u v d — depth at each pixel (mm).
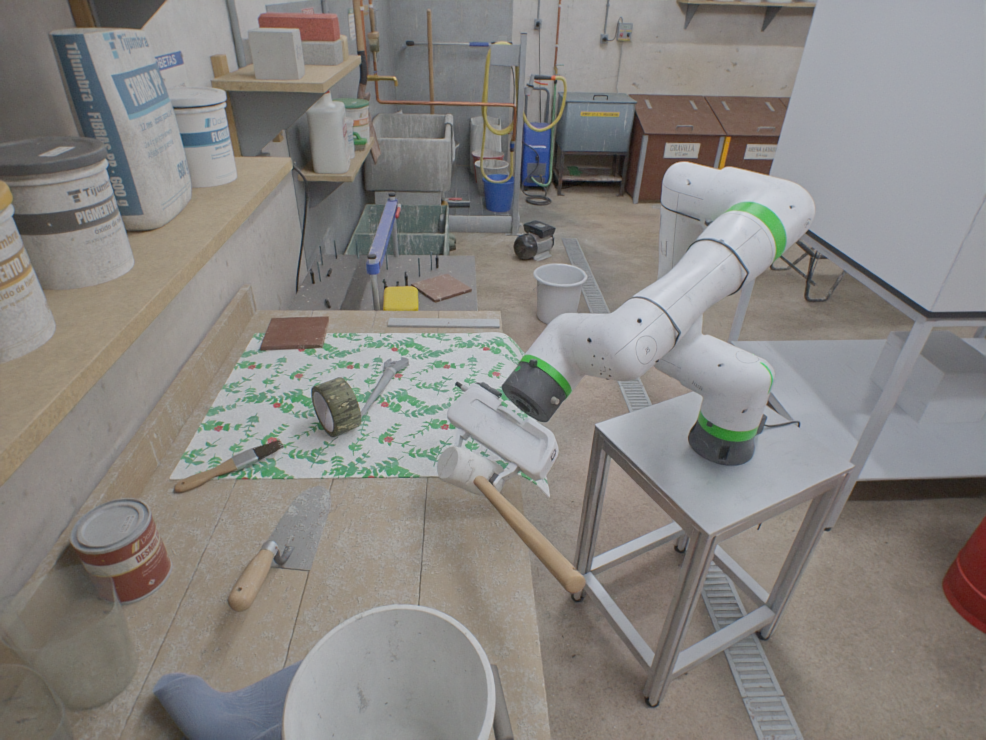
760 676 1661
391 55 5083
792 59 5395
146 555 845
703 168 1145
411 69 5292
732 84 5487
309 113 2063
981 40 1453
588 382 2891
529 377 959
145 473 1056
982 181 1455
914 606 1870
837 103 1996
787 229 1004
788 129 2287
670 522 2141
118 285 680
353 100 2577
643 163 5129
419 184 3561
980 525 1805
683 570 1305
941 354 2289
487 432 962
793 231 1016
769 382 1273
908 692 1637
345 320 1597
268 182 1048
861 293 3841
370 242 3139
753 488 1314
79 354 555
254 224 1729
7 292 525
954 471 2073
